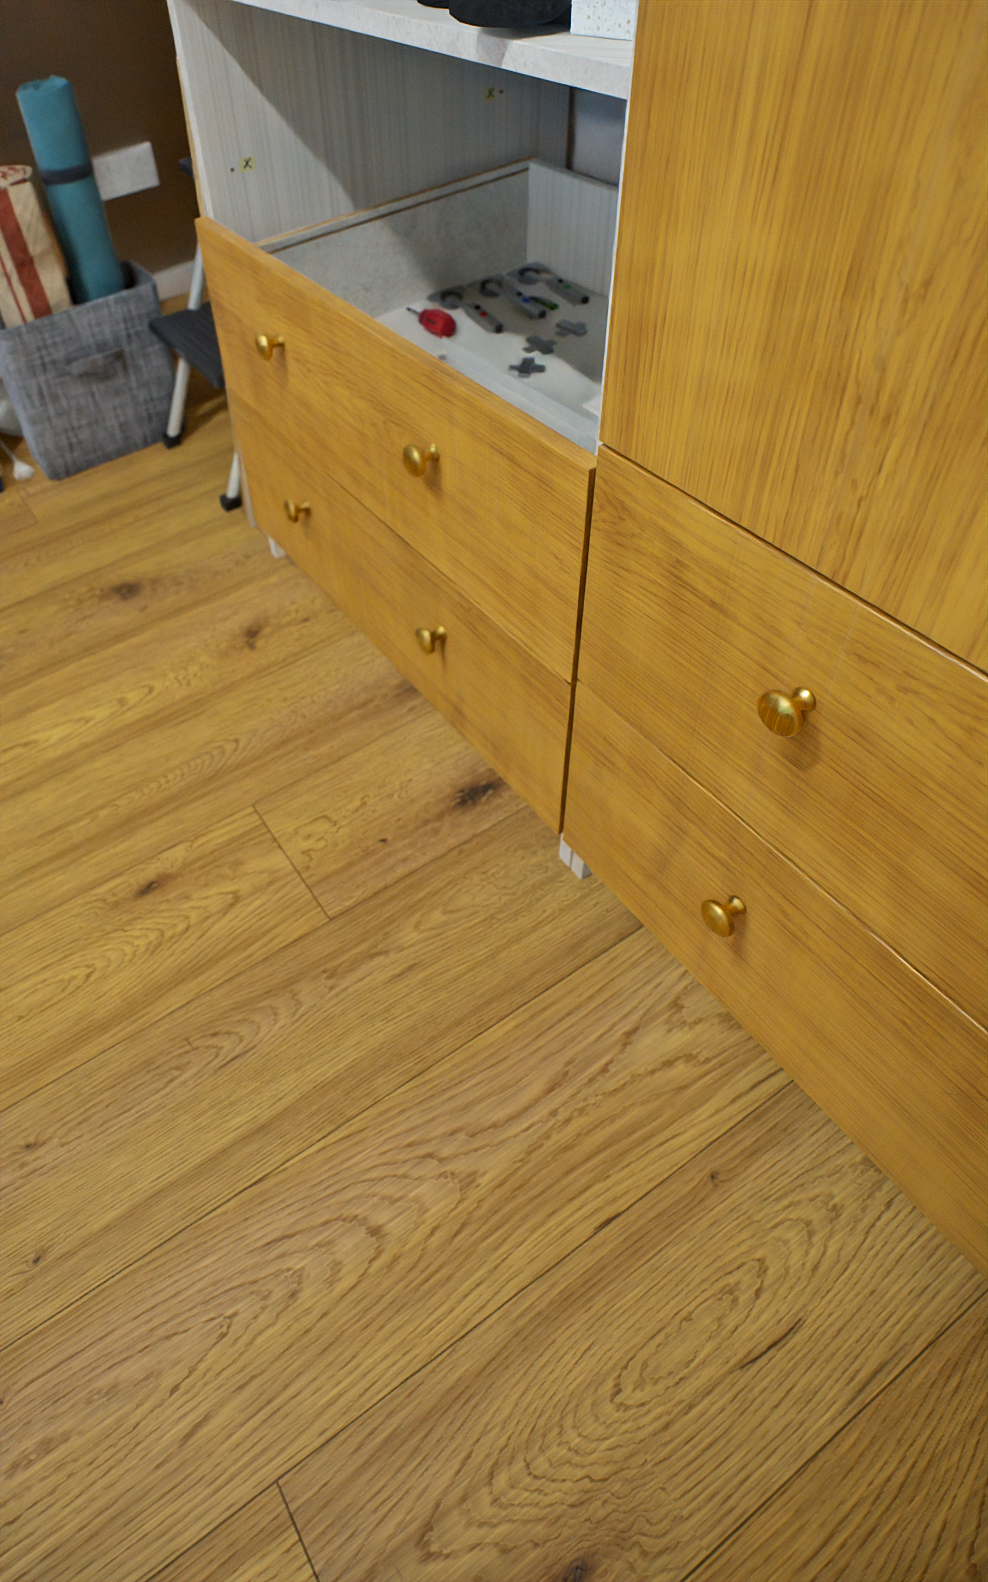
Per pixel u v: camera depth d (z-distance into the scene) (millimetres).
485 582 958
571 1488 726
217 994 1044
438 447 926
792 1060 837
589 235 1342
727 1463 727
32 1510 748
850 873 673
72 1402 795
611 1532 706
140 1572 716
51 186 1589
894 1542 688
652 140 558
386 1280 835
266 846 1178
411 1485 736
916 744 575
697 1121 903
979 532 484
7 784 1293
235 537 1647
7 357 1656
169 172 2249
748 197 519
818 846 690
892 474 513
